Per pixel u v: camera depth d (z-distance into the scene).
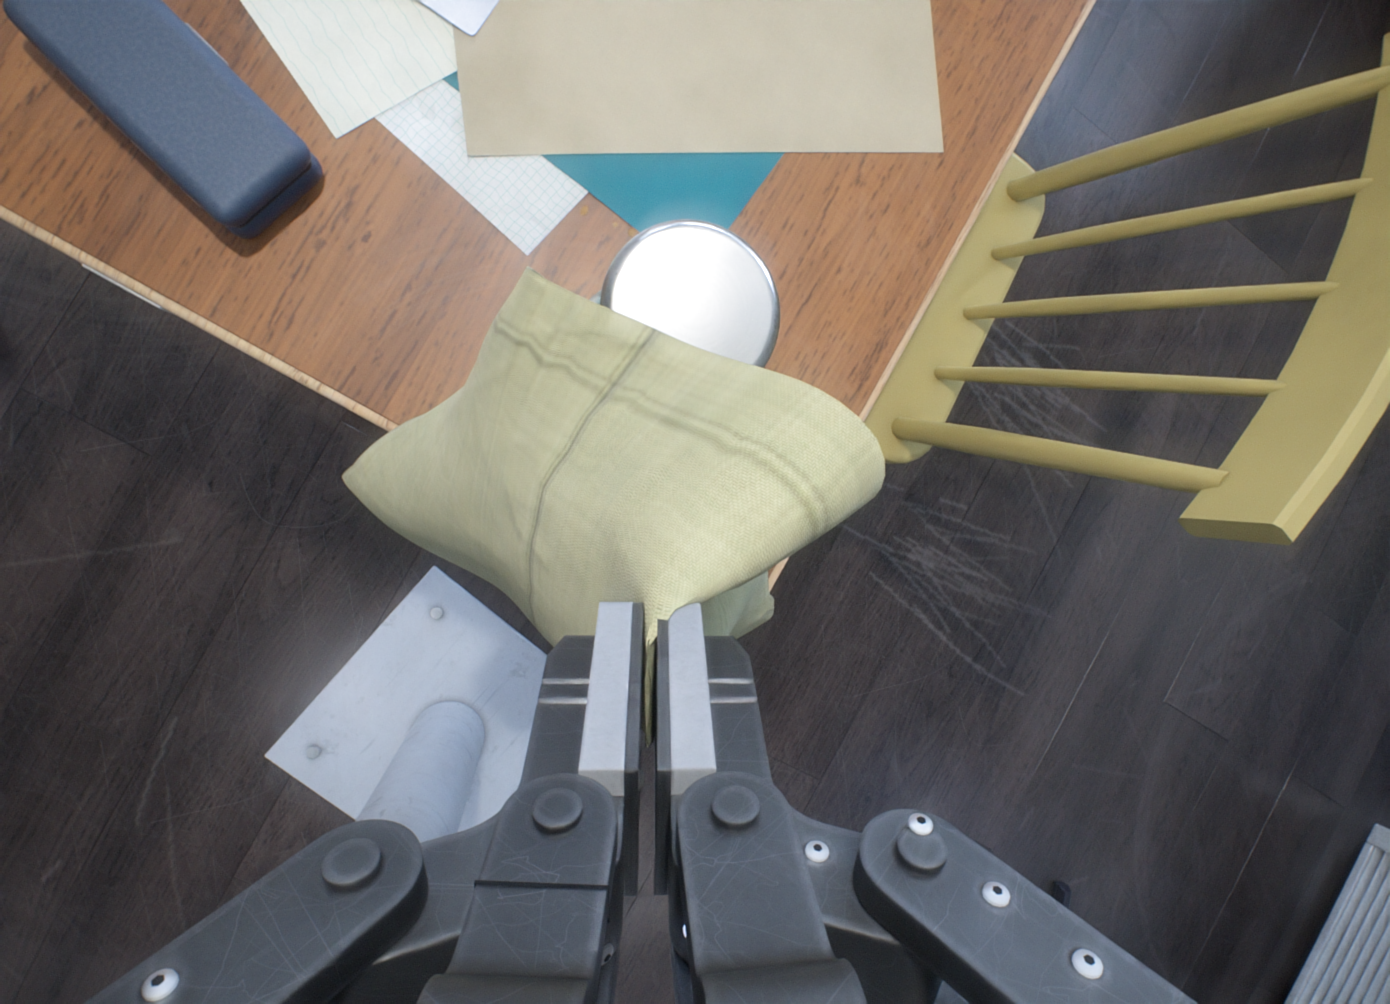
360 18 0.395
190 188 0.353
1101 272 1.342
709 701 0.093
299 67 0.390
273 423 1.062
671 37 0.430
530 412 0.193
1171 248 1.373
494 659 1.138
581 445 0.168
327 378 0.404
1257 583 1.464
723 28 0.437
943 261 0.479
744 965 0.061
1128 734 1.416
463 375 0.419
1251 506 0.443
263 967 0.059
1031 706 1.364
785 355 0.459
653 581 0.115
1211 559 1.435
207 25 0.380
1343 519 1.504
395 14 0.398
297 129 0.393
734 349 0.191
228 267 0.390
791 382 0.140
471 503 0.229
